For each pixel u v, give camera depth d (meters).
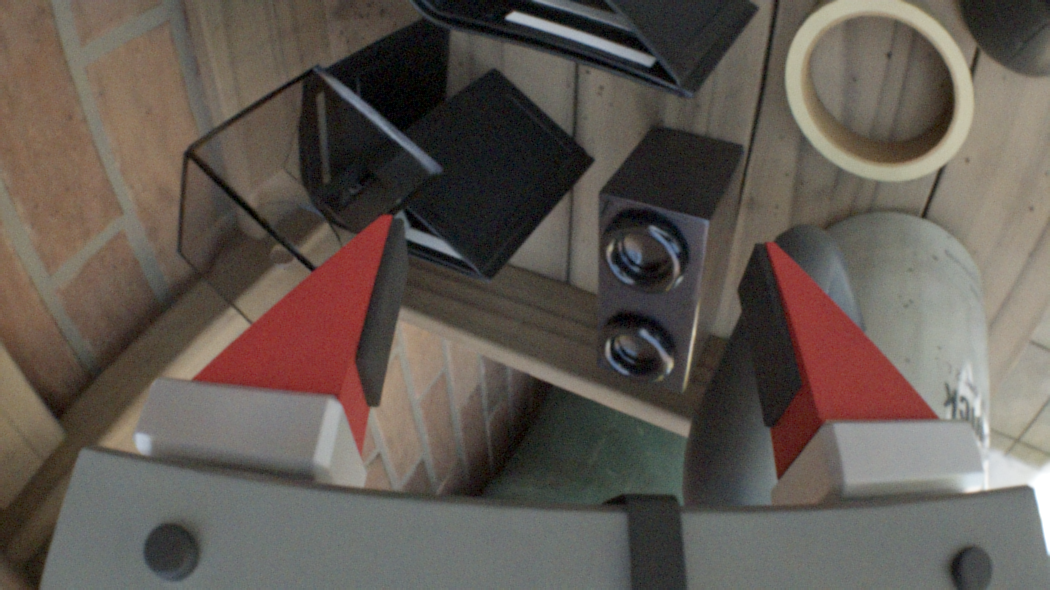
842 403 0.085
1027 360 1.133
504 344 0.411
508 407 1.141
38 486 0.280
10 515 0.264
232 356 0.086
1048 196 0.232
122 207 0.342
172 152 0.362
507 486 0.907
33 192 0.273
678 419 0.370
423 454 0.883
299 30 0.375
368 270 0.099
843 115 0.277
